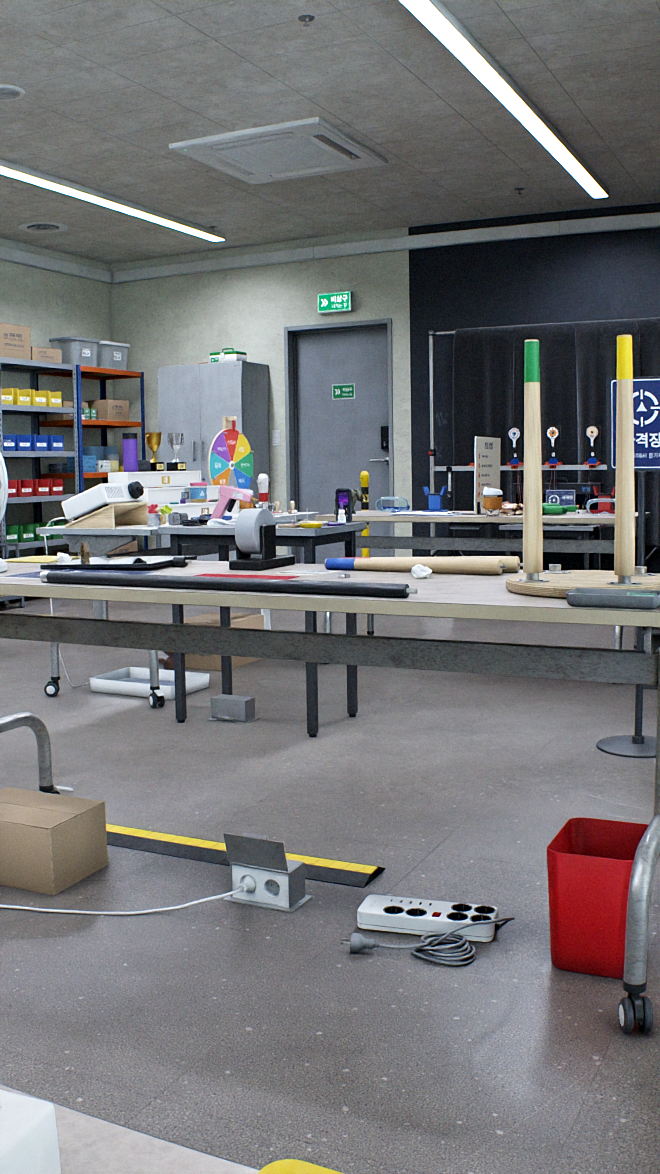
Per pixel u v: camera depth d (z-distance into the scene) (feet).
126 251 29.254
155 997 6.257
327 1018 6.000
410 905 7.294
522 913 7.420
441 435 27.054
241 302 29.206
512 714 13.525
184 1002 6.198
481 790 10.354
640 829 6.898
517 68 15.824
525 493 6.237
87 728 13.083
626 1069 5.347
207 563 8.667
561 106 17.584
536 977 6.442
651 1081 5.218
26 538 26.169
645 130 18.810
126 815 9.725
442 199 24.118
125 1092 5.224
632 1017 5.641
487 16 13.863
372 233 27.367
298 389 29.099
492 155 20.572
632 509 5.993
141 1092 5.227
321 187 22.944
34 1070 5.410
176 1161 1.016
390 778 10.826
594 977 6.408
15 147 19.243
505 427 25.565
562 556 25.980
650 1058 5.441
